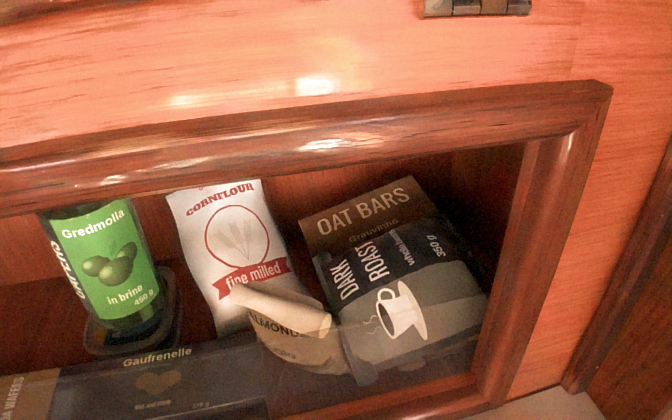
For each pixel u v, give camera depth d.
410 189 0.401
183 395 0.270
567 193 0.177
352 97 0.143
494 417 0.295
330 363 0.280
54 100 0.119
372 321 0.285
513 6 0.131
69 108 0.122
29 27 0.106
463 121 0.144
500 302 0.229
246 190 0.406
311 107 0.139
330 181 0.455
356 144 0.138
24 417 0.250
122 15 0.112
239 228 0.381
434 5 0.125
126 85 0.123
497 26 0.142
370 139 0.138
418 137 0.143
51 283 0.416
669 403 0.198
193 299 0.394
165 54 0.121
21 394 0.266
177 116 0.132
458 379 0.282
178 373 0.285
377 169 0.463
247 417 0.279
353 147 0.138
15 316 0.374
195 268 0.367
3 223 0.386
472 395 0.268
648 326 0.243
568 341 0.280
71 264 0.272
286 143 0.132
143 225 0.425
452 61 0.145
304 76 0.135
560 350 0.285
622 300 0.242
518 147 0.356
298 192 0.452
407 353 0.282
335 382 0.314
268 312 0.247
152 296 0.320
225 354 0.300
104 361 0.294
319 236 0.386
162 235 0.435
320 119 0.131
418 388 0.278
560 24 0.147
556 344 0.278
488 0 0.128
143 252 0.305
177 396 0.269
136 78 0.122
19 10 0.088
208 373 0.285
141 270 0.304
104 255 0.274
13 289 0.408
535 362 0.284
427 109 0.138
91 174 0.121
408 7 0.131
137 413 0.258
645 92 0.175
